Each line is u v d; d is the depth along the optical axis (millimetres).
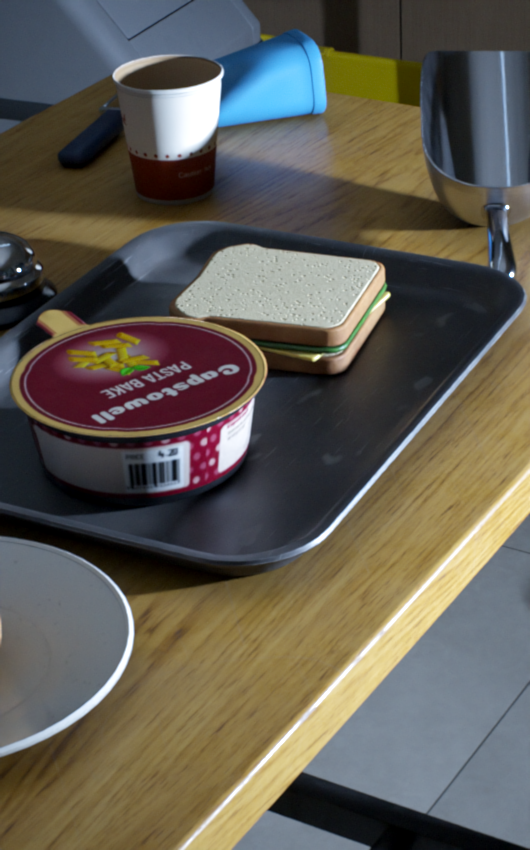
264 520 1039
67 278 1327
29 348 1210
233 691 914
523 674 2490
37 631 953
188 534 1030
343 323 1169
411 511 1047
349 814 1883
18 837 828
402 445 1067
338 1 3542
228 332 1118
